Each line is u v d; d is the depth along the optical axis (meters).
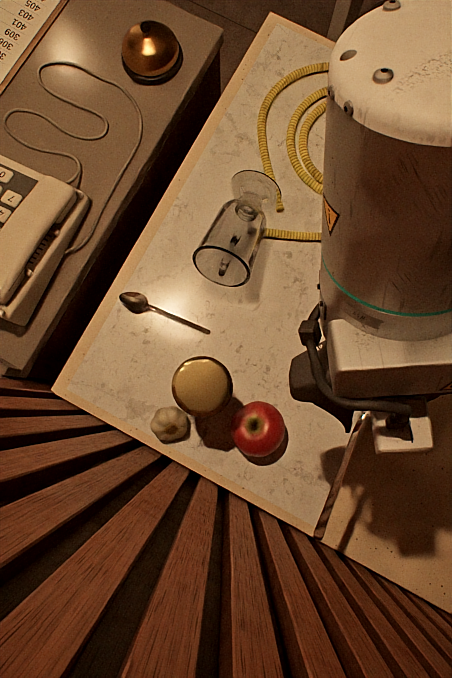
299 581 0.437
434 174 0.208
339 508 0.700
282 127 0.774
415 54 0.208
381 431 0.356
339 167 0.239
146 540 0.332
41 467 0.364
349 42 0.222
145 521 0.370
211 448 0.710
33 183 0.694
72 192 0.667
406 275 0.259
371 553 0.691
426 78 0.199
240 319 0.735
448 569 0.688
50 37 0.755
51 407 0.620
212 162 0.767
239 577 0.359
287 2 1.780
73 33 0.756
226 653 0.254
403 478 0.704
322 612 0.420
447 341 0.302
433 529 0.695
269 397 0.719
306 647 0.297
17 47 0.748
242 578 0.361
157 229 0.755
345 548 0.692
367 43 0.218
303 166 0.766
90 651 0.213
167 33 0.710
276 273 0.743
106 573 0.252
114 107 0.739
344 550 0.692
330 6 1.777
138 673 0.185
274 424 0.650
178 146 0.823
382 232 0.243
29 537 0.246
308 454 0.708
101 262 0.762
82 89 0.743
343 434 0.711
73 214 0.686
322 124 0.775
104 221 0.716
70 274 0.706
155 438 0.712
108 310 0.739
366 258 0.263
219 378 0.580
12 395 0.590
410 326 0.292
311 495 0.700
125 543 0.306
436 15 0.221
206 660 0.257
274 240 0.750
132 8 0.761
